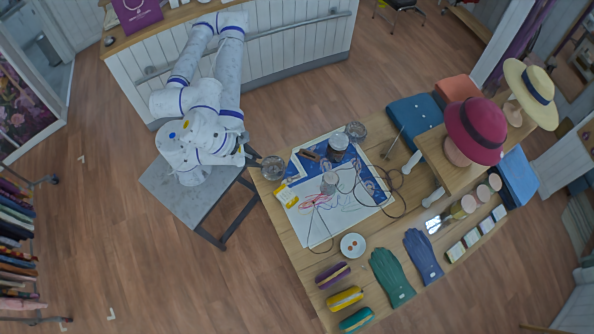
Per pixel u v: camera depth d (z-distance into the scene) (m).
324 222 1.067
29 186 1.746
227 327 1.547
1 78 1.289
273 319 1.579
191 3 1.500
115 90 2.385
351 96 2.310
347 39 2.270
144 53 1.516
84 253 1.698
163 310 1.571
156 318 1.541
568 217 1.779
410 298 0.920
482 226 1.016
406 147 1.211
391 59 2.533
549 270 1.581
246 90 2.306
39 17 1.881
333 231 1.052
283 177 1.147
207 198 1.229
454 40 2.768
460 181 0.869
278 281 1.688
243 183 1.825
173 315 1.561
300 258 1.009
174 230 1.817
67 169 2.007
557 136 2.195
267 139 2.125
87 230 1.780
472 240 0.992
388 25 2.791
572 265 1.560
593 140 1.163
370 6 2.957
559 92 2.114
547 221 1.787
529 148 2.129
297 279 1.694
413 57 2.565
